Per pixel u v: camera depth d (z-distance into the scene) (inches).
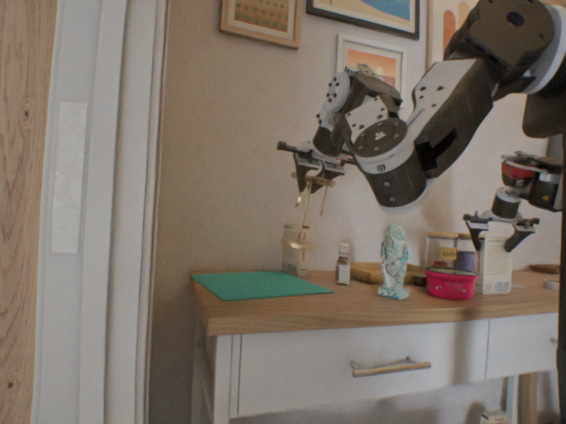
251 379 23.51
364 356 26.26
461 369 29.23
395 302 28.57
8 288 23.06
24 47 23.47
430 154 15.52
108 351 16.00
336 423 43.60
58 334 15.33
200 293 27.75
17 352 23.17
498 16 15.72
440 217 48.95
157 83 17.02
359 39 44.26
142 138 16.56
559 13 15.73
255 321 22.66
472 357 29.62
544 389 55.55
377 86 18.14
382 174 14.11
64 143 15.48
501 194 30.90
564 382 17.83
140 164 16.52
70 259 15.55
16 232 23.26
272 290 29.57
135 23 16.50
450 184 49.55
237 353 23.14
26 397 23.32
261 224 40.77
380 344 26.71
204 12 38.92
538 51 15.25
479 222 32.55
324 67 43.52
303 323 23.72
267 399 23.85
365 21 44.56
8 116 23.15
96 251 15.51
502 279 34.12
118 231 16.20
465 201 50.39
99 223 15.56
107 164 15.68
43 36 23.85
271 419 40.93
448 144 14.75
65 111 15.50
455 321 27.85
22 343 23.27
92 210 15.47
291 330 23.45
